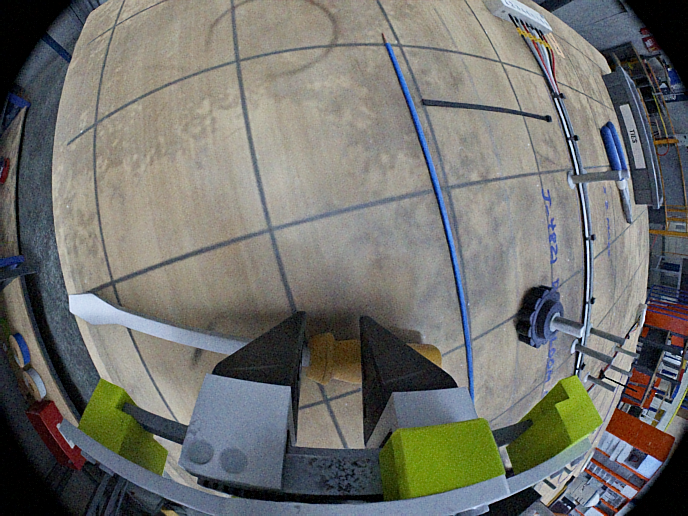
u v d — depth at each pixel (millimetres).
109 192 98
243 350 83
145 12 79
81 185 91
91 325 101
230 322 123
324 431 142
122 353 108
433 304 149
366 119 129
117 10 67
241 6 100
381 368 83
